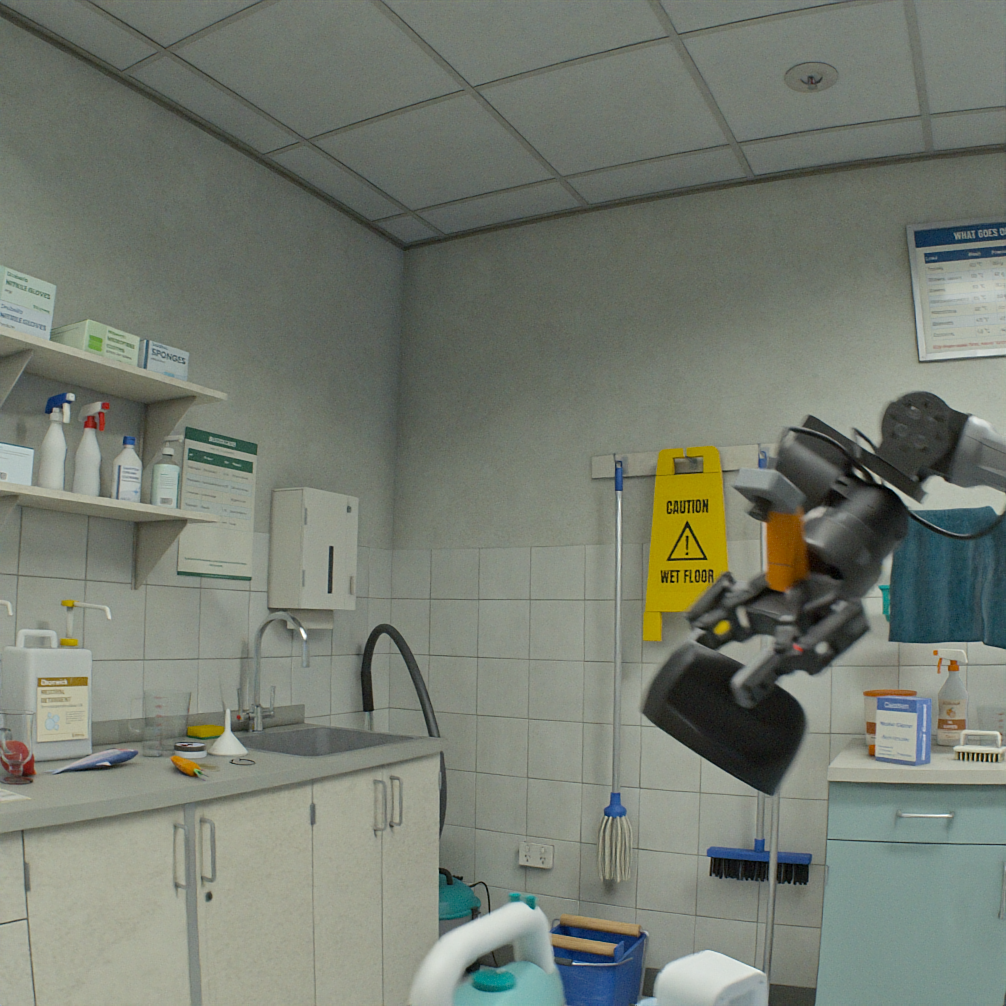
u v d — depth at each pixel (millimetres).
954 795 1896
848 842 1998
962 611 2017
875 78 2185
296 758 2110
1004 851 1820
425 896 2456
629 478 2930
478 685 3104
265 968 1855
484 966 2948
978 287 2456
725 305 2839
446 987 644
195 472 2471
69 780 1630
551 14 2017
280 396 2814
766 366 2754
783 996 2471
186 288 2457
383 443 3314
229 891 1786
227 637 2559
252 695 2545
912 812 1937
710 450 2725
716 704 574
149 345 2155
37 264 2000
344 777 2170
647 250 2989
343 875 2136
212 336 2549
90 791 1552
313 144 2655
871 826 1978
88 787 1585
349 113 2483
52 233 2038
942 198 2533
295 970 1943
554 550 3028
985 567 1986
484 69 2263
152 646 2303
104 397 2192
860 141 2530
